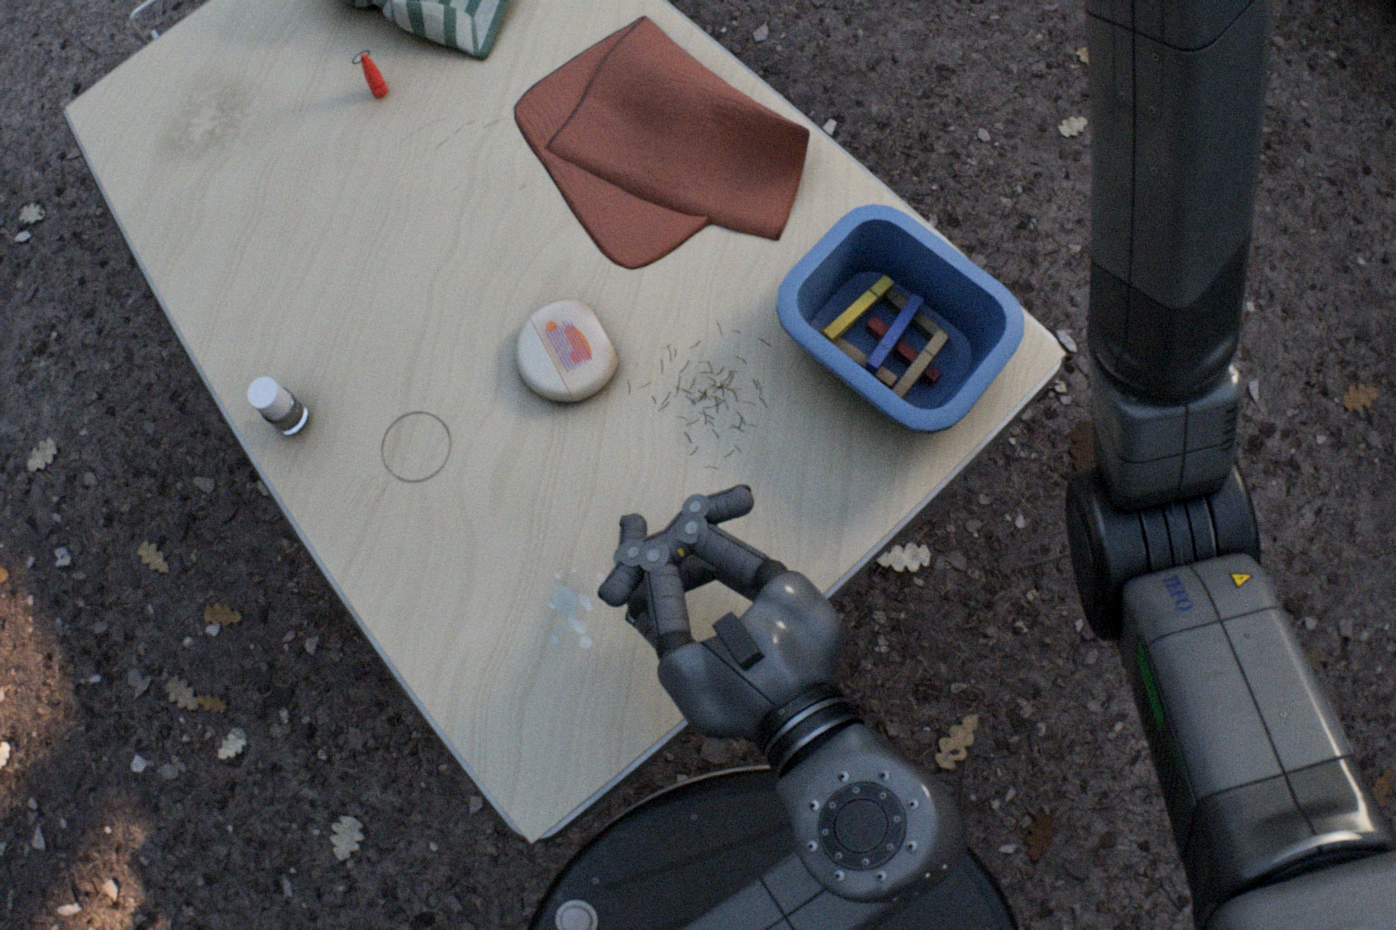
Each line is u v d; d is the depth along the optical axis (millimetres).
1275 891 290
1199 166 362
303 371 801
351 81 945
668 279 824
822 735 501
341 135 914
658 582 589
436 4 922
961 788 1221
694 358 790
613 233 846
